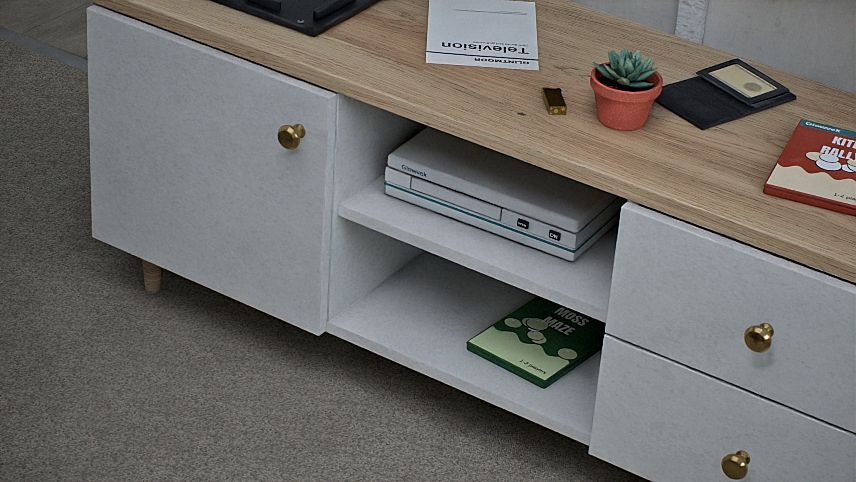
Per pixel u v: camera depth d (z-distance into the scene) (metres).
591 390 2.688
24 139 3.415
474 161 2.687
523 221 2.610
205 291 3.049
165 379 2.849
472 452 2.750
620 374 2.507
